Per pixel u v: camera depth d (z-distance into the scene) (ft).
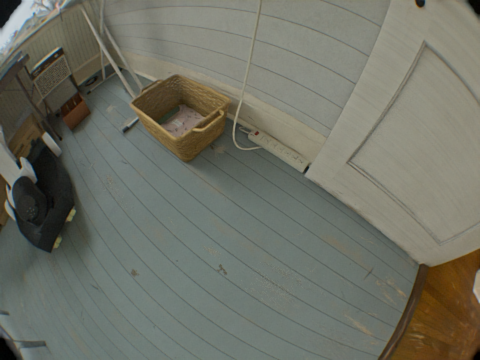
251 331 1.781
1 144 0.870
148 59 3.343
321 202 2.623
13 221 1.771
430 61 0.682
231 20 1.809
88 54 3.556
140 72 3.904
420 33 0.566
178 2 1.834
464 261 2.039
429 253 1.817
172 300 1.886
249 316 1.875
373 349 1.525
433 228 1.602
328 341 1.691
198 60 2.705
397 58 0.887
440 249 1.596
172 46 2.725
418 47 0.672
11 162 1.134
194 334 1.705
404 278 2.063
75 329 1.318
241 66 2.363
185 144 2.351
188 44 2.513
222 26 1.948
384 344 1.534
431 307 1.692
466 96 0.557
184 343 1.626
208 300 1.937
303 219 2.490
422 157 1.299
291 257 2.247
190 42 2.456
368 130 1.578
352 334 1.711
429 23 0.429
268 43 1.852
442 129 0.955
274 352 1.640
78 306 1.543
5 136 1.917
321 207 2.587
